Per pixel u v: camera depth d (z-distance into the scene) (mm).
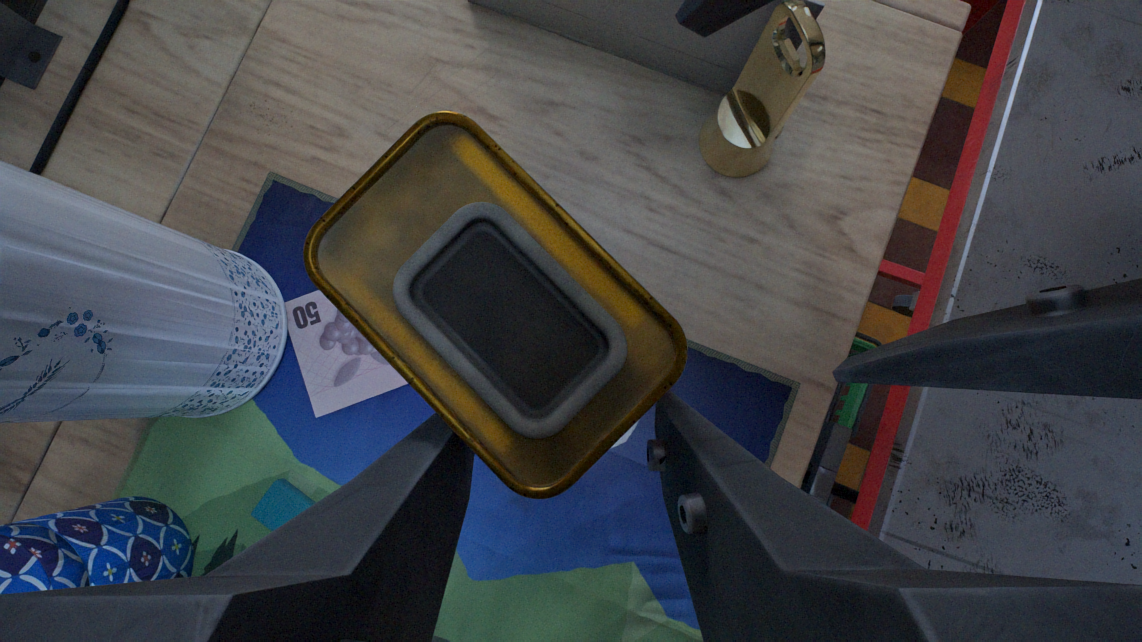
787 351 370
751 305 374
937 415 315
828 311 373
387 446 368
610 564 357
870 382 85
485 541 360
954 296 322
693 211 382
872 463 345
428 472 93
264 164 393
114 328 246
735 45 338
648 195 384
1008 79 344
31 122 401
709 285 376
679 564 356
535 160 389
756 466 93
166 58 404
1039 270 323
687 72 382
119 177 395
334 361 374
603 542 358
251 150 395
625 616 352
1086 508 307
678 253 379
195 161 395
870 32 394
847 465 1280
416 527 90
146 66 404
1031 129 332
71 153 398
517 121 393
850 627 57
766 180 384
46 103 402
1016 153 331
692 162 386
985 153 340
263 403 373
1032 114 333
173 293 278
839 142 386
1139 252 322
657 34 357
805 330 372
